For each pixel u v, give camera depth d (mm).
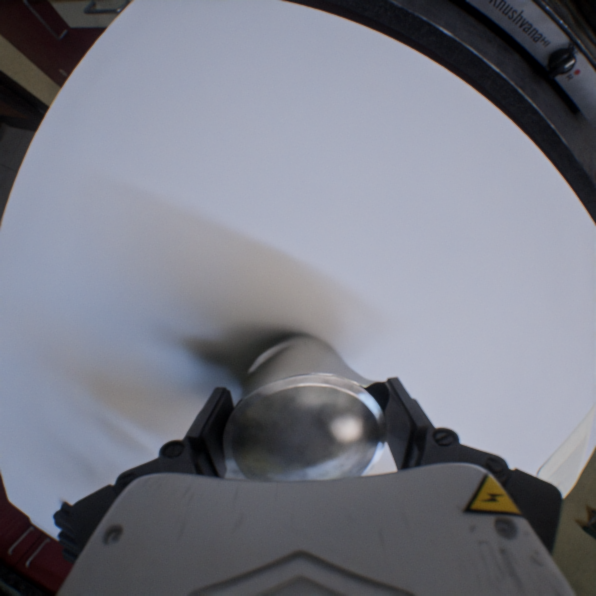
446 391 188
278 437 88
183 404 172
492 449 204
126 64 134
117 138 145
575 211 184
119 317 162
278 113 155
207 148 154
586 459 255
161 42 134
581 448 242
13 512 416
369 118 159
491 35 152
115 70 134
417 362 182
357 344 177
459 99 161
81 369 163
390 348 179
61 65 393
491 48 155
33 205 143
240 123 154
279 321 171
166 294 163
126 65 134
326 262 169
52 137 136
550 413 212
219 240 162
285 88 152
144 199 155
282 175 161
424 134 163
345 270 171
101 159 146
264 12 137
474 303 181
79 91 132
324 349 136
